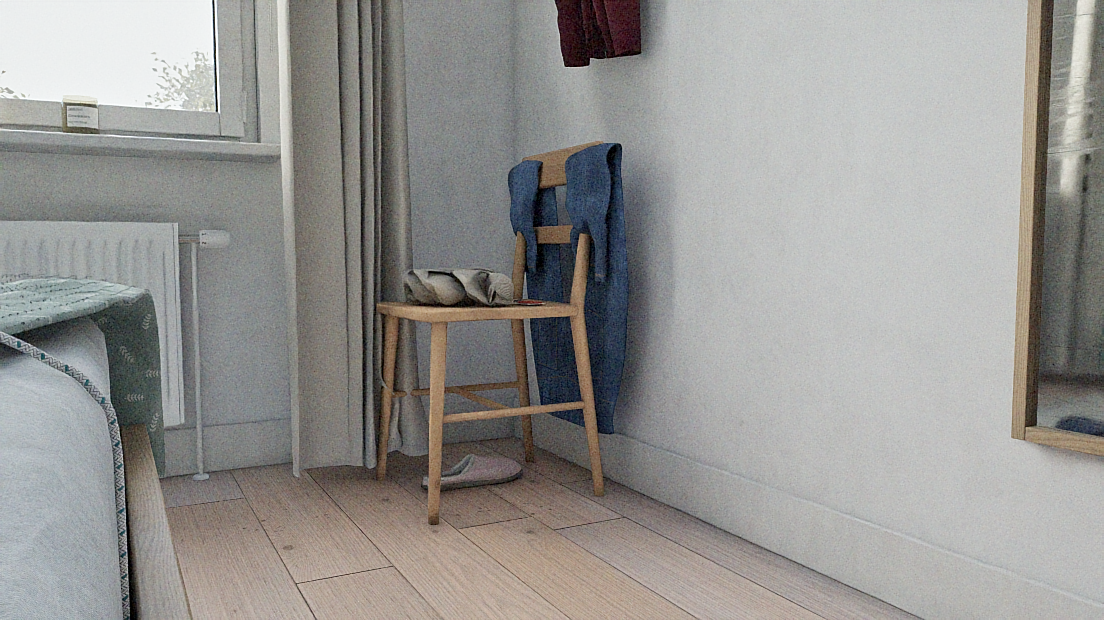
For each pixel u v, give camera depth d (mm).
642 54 1967
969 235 1242
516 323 2249
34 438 316
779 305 1598
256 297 2265
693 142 1811
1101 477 1089
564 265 2339
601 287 1995
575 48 2066
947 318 1280
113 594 264
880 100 1374
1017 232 1177
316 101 2041
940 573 1291
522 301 1987
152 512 700
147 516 689
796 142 1543
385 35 2086
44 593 189
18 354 533
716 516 1767
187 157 2117
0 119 1991
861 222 1418
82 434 378
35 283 817
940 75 1275
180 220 2166
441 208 2494
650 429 1996
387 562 1574
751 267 1663
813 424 1532
